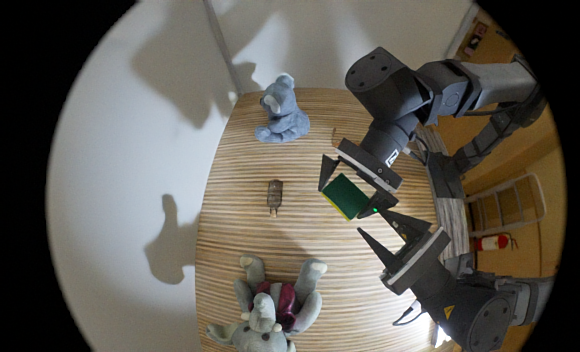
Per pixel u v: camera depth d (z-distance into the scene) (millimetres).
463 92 82
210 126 413
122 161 134
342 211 261
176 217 297
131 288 129
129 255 145
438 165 389
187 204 342
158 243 229
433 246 130
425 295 120
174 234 286
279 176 431
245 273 350
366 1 169
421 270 125
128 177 153
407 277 128
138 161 173
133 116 134
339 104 528
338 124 491
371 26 259
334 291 334
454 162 338
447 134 1031
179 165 301
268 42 347
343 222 387
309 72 491
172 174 279
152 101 168
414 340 262
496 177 639
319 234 379
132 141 149
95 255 70
